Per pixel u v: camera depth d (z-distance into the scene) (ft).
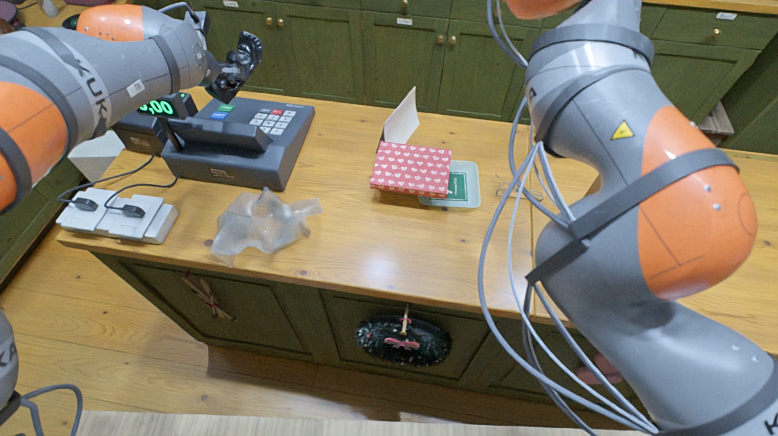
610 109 1.355
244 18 6.958
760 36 5.817
